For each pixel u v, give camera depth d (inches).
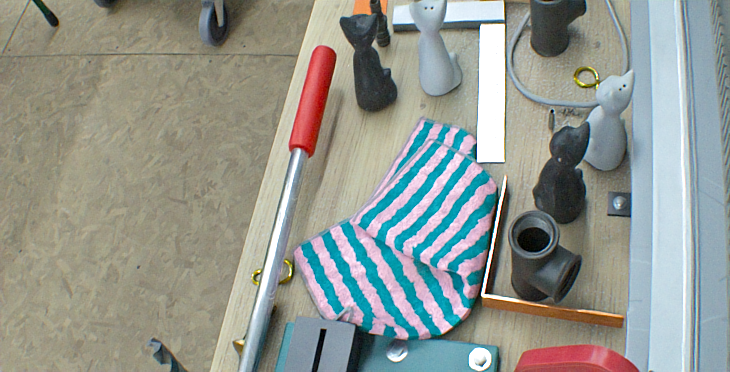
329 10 38.18
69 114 86.69
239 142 79.31
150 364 68.40
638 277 25.94
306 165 33.66
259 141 78.85
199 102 83.26
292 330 29.21
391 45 36.20
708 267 25.52
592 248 29.03
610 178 30.38
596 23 34.53
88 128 84.87
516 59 34.35
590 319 27.26
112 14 94.11
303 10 87.21
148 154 81.02
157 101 84.66
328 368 26.69
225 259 72.53
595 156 30.10
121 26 92.52
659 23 31.28
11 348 72.08
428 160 31.96
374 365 27.86
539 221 26.95
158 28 90.80
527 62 34.15
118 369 68.73
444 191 30.82
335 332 27.34
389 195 31.47
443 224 30.01
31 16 97.97
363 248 30.75
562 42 33.61
